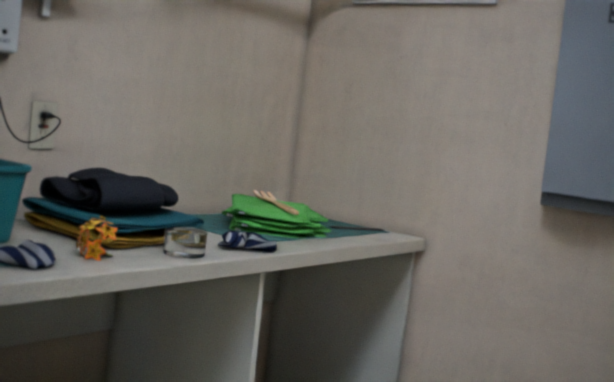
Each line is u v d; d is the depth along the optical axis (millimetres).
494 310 2174
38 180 1825
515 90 2128
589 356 2008
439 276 2281
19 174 1461
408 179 2341
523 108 2115
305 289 2549
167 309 1925
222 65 2270
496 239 2169
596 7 1866
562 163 1928
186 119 2187
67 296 1280
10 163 1538
